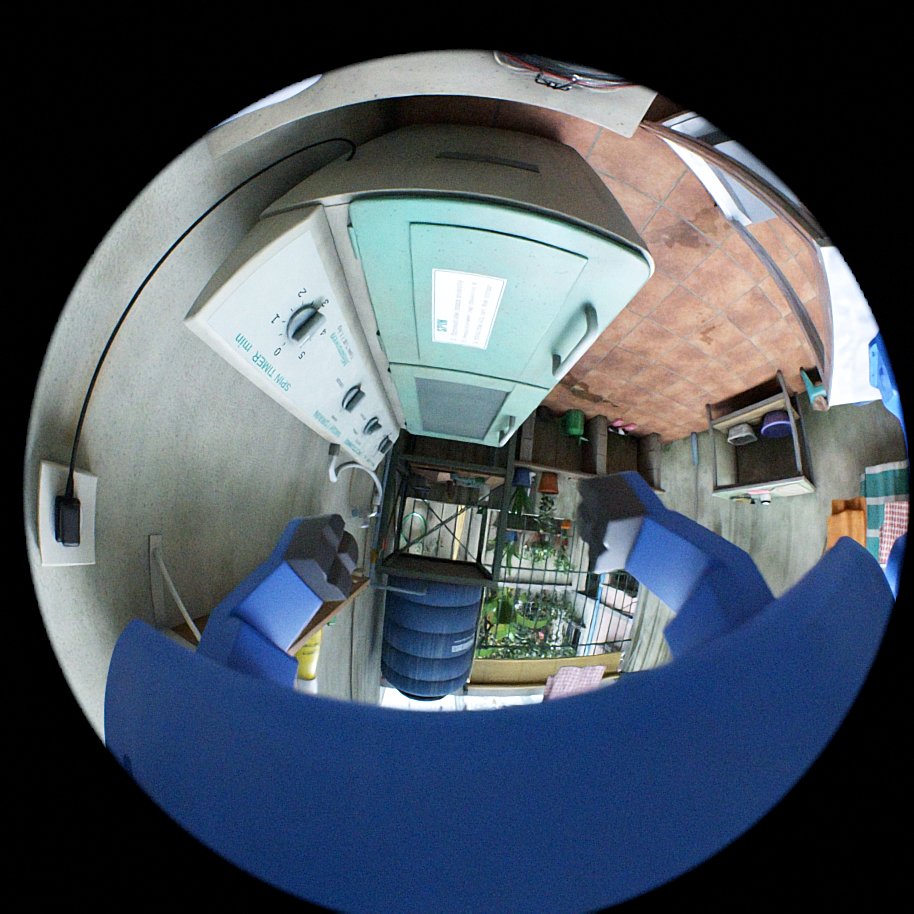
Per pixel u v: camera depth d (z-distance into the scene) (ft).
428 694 4.711
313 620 1.308
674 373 4.391
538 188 0.543
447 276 0.826
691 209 1.049
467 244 0.664
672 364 4.138
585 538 0.215
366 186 0.463
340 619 3.229
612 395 6.068
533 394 1.749
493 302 0.948
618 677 7.285
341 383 1.383
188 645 0.561
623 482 0.183
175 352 0.540
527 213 0.518
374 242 0.661
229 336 0.556
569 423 7.338
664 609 6.918
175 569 0.696
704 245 1.442
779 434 3.268
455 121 0.774
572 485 7.977
